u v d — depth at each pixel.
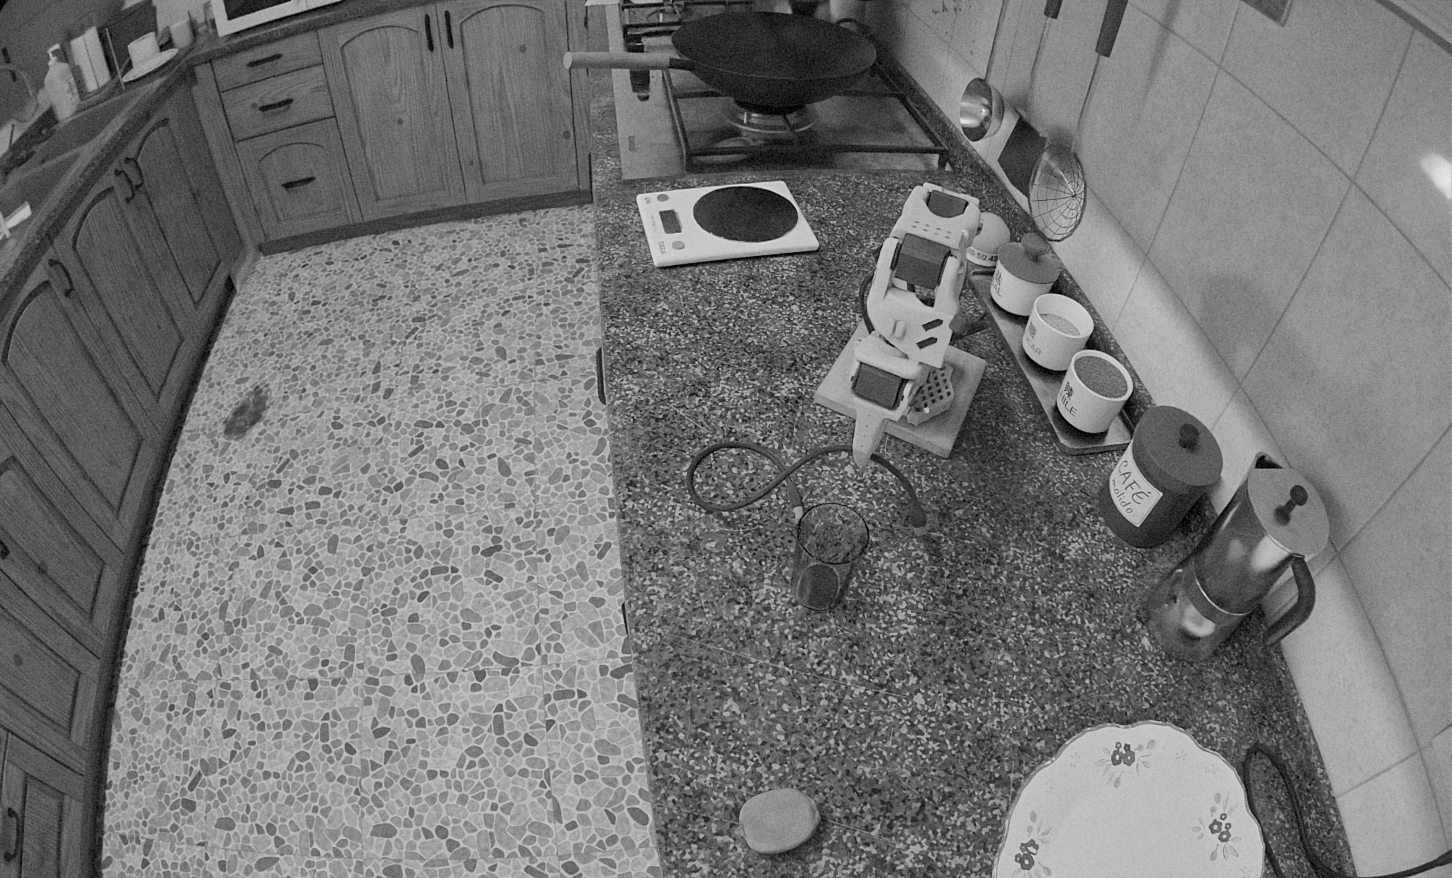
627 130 1.130
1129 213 0.757
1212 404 0.667
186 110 1.730
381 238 2.447
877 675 0.603
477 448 1.875
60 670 1.106
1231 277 0.609
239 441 1.856
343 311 2.199
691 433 0.754
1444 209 0.333
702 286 0.896
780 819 0.487
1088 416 0.747
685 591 0.646
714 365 0.814
